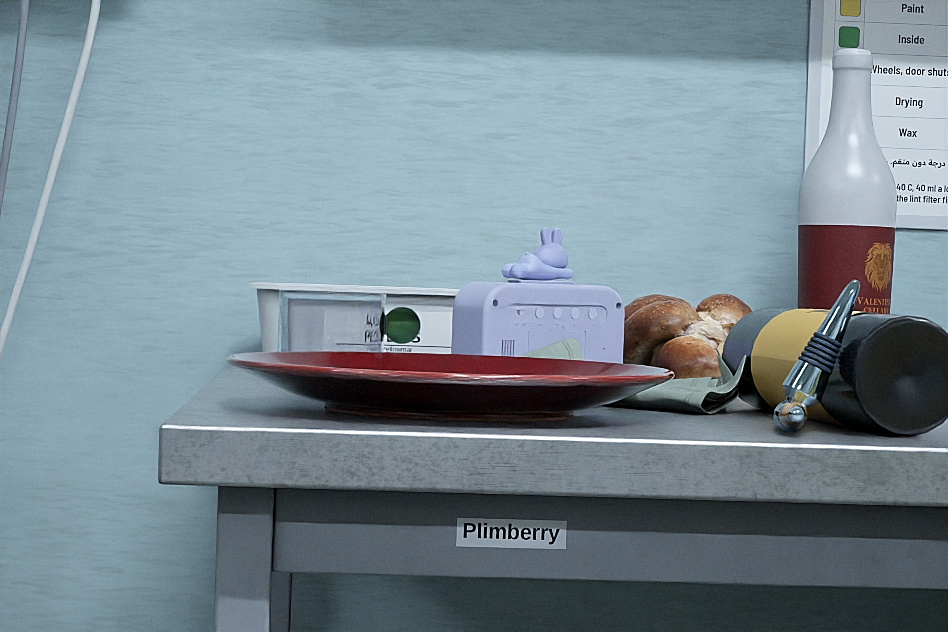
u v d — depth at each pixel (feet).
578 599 6.199
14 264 6.073
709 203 6.196
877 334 3.896
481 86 6.146
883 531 3.835
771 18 6.194
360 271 6.136
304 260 6.125
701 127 6.189
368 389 3.823
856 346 3.915
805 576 3.828
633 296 6.188
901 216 6.219
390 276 6.142
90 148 6.079
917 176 6.218
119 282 6.093
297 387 3.947
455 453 3.658
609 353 5.163
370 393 3.842
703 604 6.222
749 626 6.232
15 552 6.093
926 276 6.241
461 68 6.141
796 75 6.203
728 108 6.192
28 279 6.077
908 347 3.911
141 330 6.100
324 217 6.126
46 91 6.068
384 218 6.137
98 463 6.102
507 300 4.959
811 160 5.885
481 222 6.155
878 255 5.776
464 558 3.788
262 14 6.101
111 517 6.108
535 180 6.162
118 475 6.106
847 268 5.758
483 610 6.182
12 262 6.073
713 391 4.371
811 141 6.197
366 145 6.129
